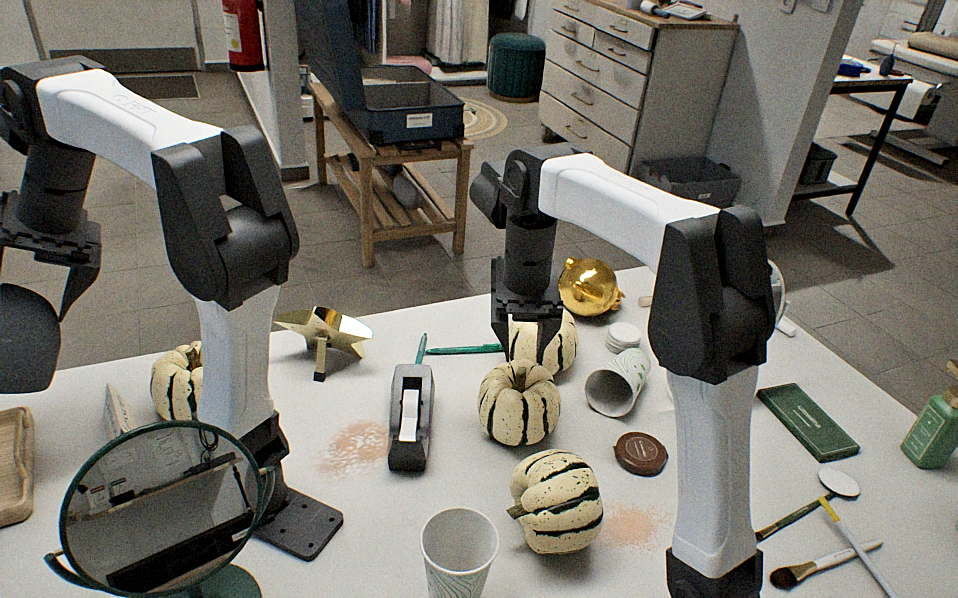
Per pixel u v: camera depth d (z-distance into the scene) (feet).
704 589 1.954
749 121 10.498
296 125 10.426
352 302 8.135
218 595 2.216
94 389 3.032
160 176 1.627
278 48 9.682
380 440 2.943
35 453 2.695
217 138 1.760
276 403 3.072
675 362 1.765
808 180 11.132
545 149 2.212
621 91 10.734
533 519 2.339
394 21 16.453
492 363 3.466
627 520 2.699
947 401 2.947
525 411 2.829
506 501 2.727
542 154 2.161
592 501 2.361
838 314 8.968
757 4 9.940
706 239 1.655
